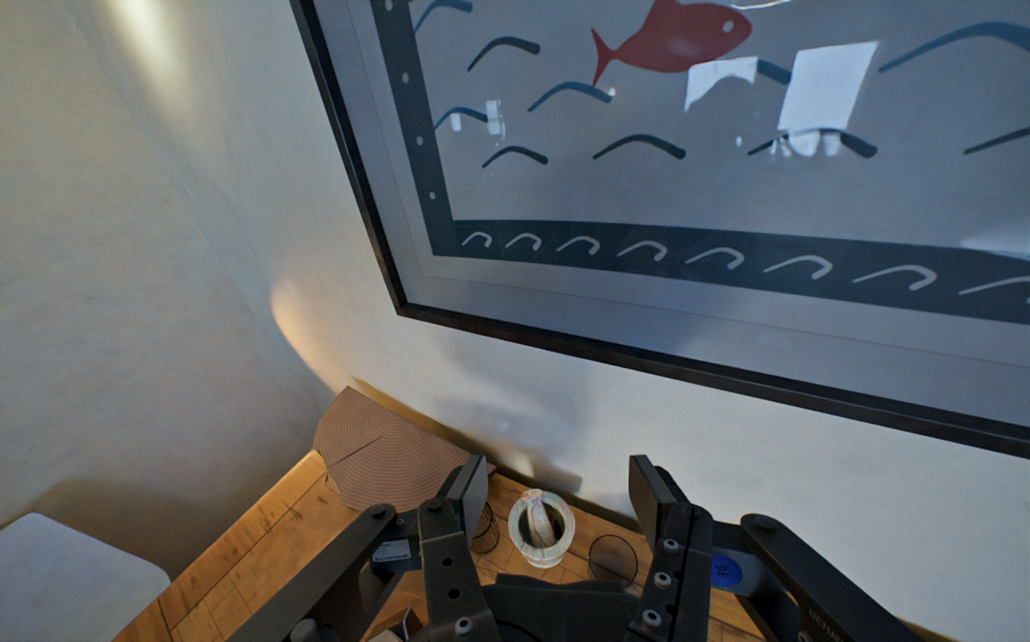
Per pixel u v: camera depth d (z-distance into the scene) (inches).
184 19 13.37
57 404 24.71
